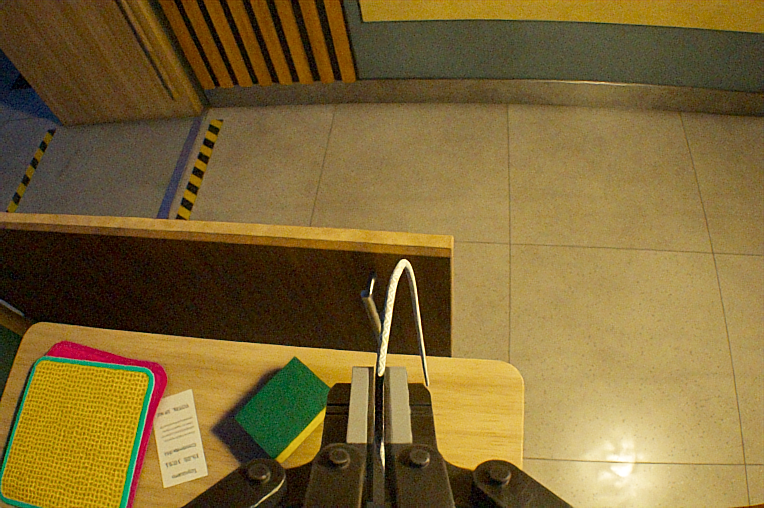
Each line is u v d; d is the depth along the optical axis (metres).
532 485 0.114
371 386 0.151
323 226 1.622
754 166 1.527
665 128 1.639
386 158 1.717
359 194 1.662
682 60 1.488
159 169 1.838
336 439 0.137
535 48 1.551
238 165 1.790
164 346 0.668
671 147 1.600
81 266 0.797
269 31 1.586
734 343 1.280
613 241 1.470
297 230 0.638
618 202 1.529
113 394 0.634
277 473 0.118
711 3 1.288
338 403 0.151
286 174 1.741
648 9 1.348
